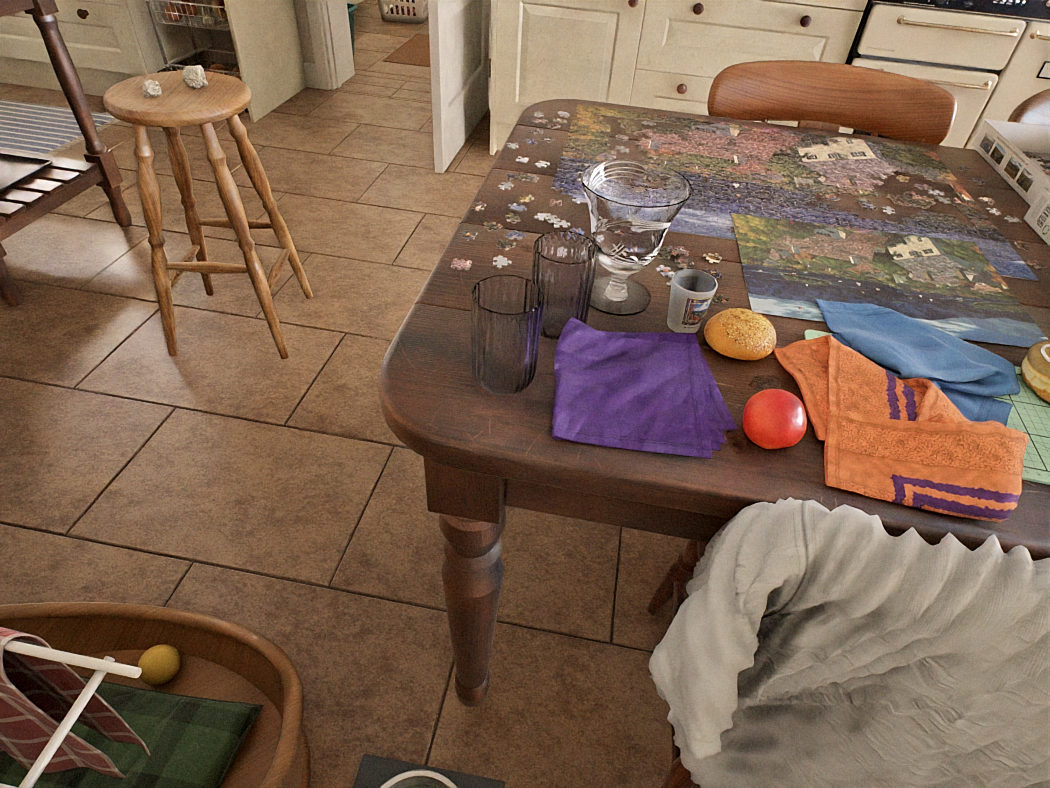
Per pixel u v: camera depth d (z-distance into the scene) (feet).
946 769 1.627
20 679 1.874
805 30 7.964
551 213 3.006
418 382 2.066
